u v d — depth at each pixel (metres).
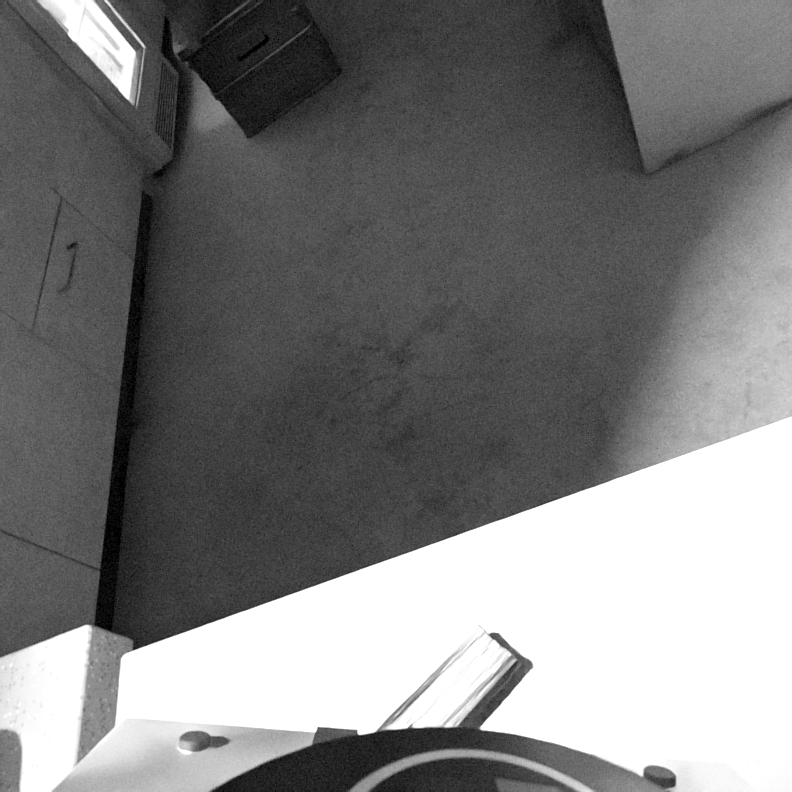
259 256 2.035
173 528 1.654
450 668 0.222
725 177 1.414
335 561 1.398
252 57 2.217
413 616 0.248
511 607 0.233
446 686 0.220
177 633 1.495
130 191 2.257
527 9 2.017
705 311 1.289
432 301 1.624
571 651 0.218
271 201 2.148
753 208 1.348
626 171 1.543
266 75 2.269
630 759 0.144
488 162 1.771
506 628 0.231
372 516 1.409
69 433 1.603
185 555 1.594
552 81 1.809
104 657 0.321
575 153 1.643
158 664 0.290
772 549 0.206
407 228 1.791
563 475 1.261
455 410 1.442
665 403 1.238
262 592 1.444
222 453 1.702
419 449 1.436
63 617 1.395
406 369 1.559
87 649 0.315
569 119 1.710
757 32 1.290
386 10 2.398
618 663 0.210
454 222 1.720
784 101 1.414
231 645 0.278
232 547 1.541
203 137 2.570
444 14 2.212
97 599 1.582
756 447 0.222
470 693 0.216
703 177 1.439
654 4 1.223
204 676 0.277
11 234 1.685
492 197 1.701
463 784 0.054
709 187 1.420
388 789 0.053
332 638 0.259
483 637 0.222
